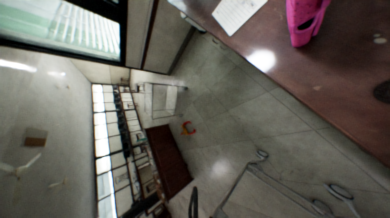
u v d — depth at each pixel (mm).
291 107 881
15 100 2011
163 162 2166
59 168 2672
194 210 531
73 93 4321
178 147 2693
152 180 4786
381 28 172
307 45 237
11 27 1097
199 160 2034
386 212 613
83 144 3921
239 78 1199
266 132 1054
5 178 1696
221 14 390
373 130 189
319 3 124
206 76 1599
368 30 181
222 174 1603
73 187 2904
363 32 185
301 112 838
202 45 1581
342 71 206
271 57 292
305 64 243
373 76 183
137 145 5473
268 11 284
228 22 373
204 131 1804
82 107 4666
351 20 192
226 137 1452
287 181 970
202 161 1962
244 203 1363
